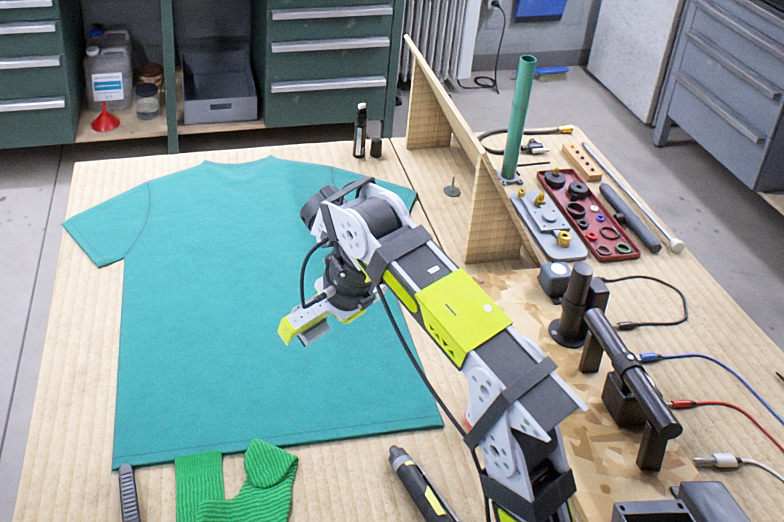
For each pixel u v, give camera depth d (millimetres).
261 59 3068
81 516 1025
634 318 1342
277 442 1113
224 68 3418
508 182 1673
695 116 3007
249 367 1230
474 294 787
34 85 2788
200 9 3457
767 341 1312
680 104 3092
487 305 777
